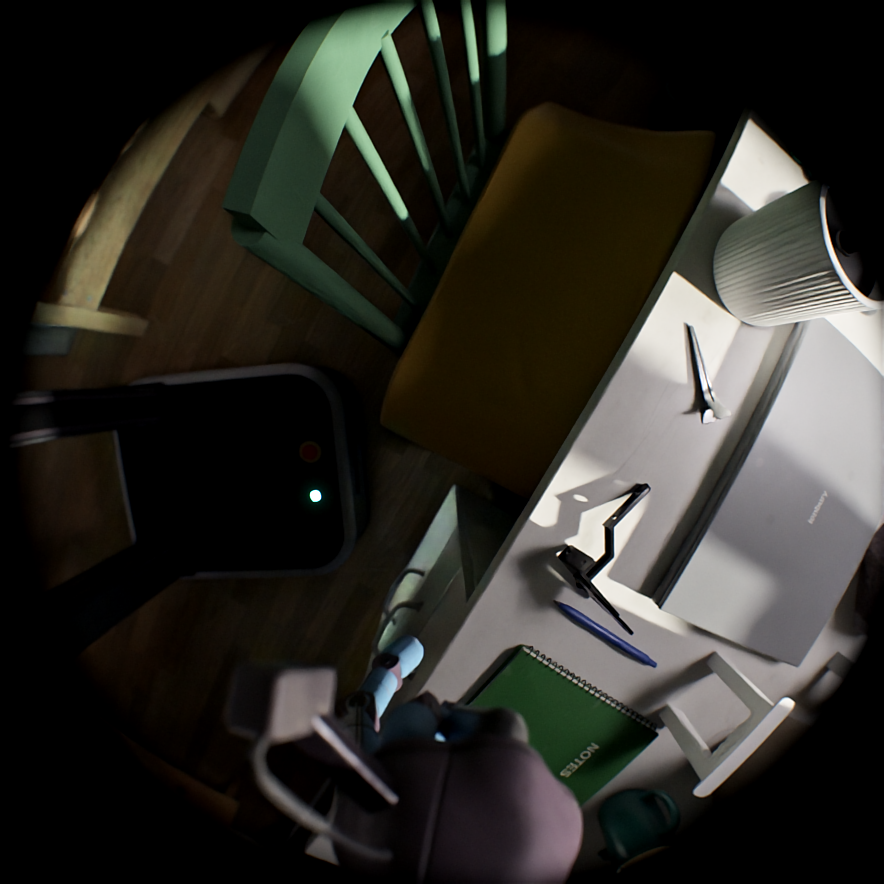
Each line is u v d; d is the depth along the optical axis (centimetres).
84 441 106.7
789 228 24.5
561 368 56.4
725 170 33.1
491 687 38.4
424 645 53.9
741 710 41.7
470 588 51.7
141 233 99.0
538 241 57.2
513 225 57.0
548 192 56.1
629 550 38.0
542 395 57.1
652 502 37.4
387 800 10.4
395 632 77.3
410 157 99.3
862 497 35.9
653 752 41.9
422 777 11.0
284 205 23.0
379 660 21.9
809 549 36.4
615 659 39.7
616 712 39.4
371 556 114.4
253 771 7.9
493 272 57.9
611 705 39.3
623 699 40.6
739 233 30.5
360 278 103.5
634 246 53.3
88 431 60.8
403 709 14.5
